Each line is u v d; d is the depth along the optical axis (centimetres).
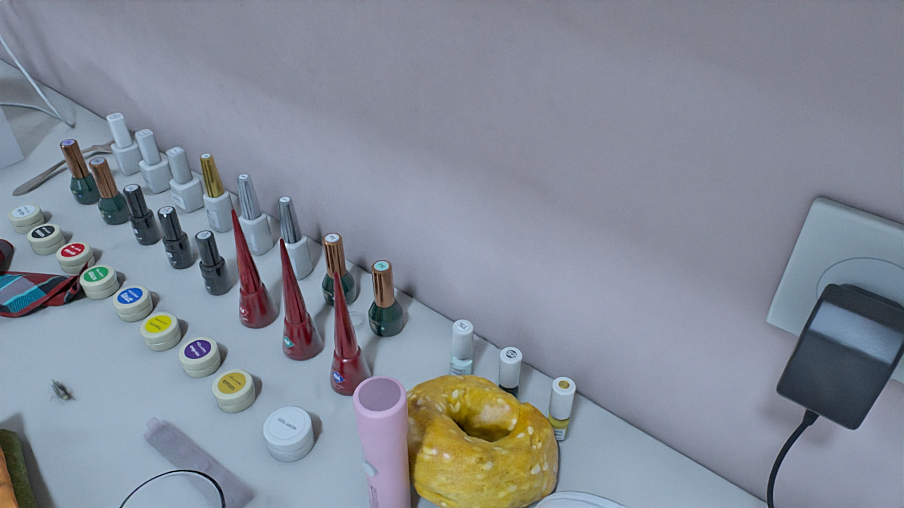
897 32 28.3
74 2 77.2
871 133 30.8
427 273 58.9
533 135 43.6
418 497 46.3
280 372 54.8
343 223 63.7
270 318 58.8
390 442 38.1
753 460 45.4
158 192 74.6
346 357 51.2
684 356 44.7
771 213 35.8
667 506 45.8
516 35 40.6
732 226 37.7
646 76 36.5
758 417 43.3
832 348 31.2
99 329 58.5
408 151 52.4
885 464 39.0
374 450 38.6
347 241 64.8
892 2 27.9
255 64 59.9
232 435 50.1
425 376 54.6
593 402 53.1
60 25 82.9
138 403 52.3
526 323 53.6
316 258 66.1
